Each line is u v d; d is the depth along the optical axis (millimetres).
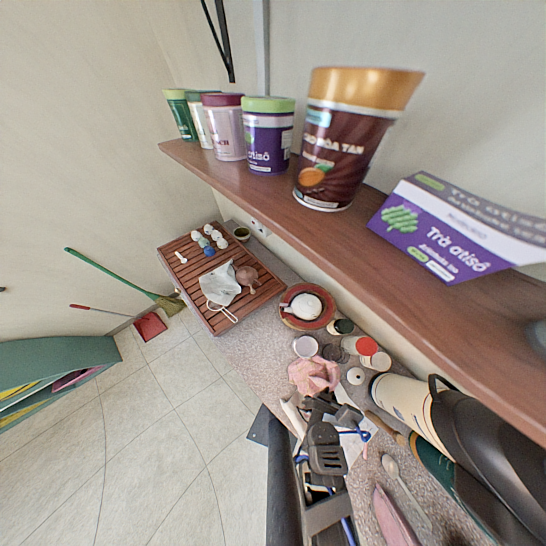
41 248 503
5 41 298
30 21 299
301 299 485
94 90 354
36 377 656
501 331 115
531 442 197
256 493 751
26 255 492
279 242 666
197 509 726
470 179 144
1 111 325
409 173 187
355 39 141
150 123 454
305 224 178
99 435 848
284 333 577
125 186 559
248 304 576
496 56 107
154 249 912
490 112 116
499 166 126
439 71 120
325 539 171
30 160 371
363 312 523
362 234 174
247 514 722
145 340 1220
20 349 678
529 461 188
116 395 963
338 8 140
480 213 99
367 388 473
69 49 320
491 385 92
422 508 332
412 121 147
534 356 104
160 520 715
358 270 147
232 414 972
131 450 818
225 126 213
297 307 483
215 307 563
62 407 914
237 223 923
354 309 557
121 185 545
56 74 326
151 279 1080
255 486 763
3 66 306
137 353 1155
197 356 1192
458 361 101
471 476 214
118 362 1066
